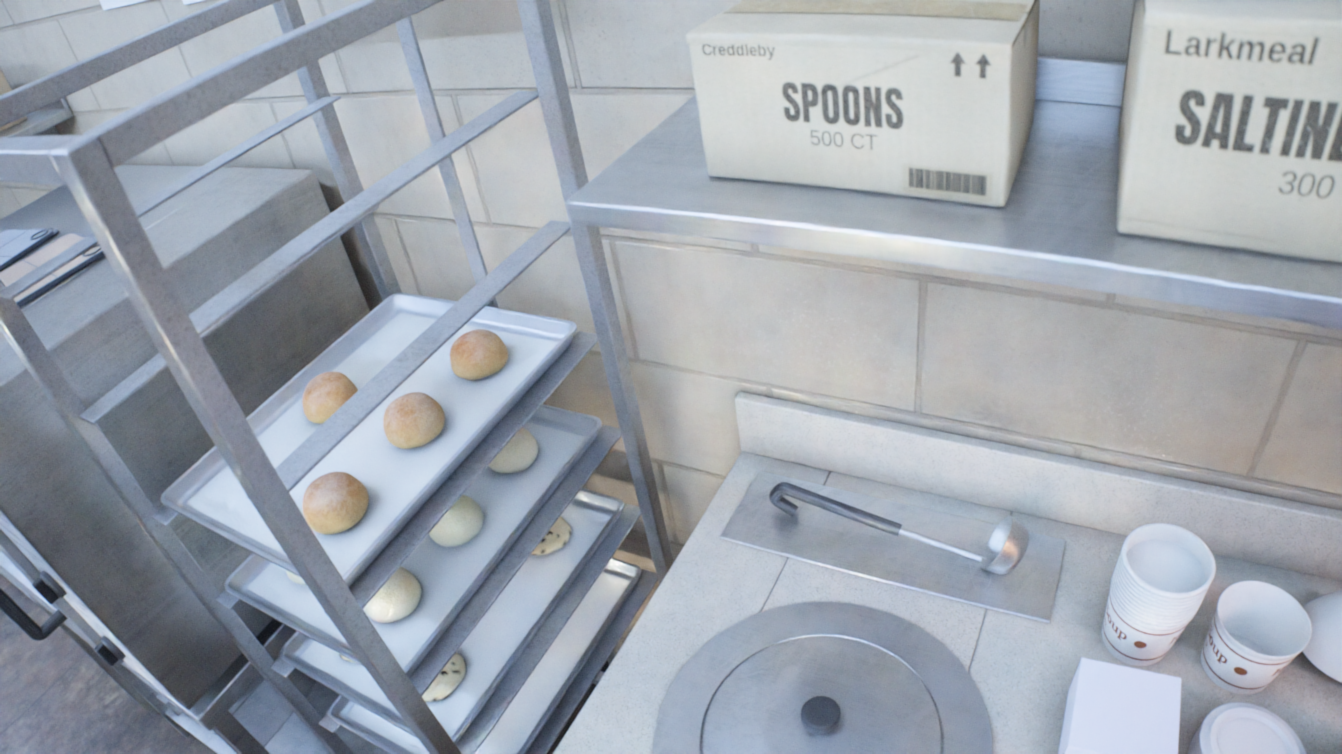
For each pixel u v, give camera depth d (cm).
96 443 84.2
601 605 133.3
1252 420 79.1
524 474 112.3
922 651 87.5
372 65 108.1
